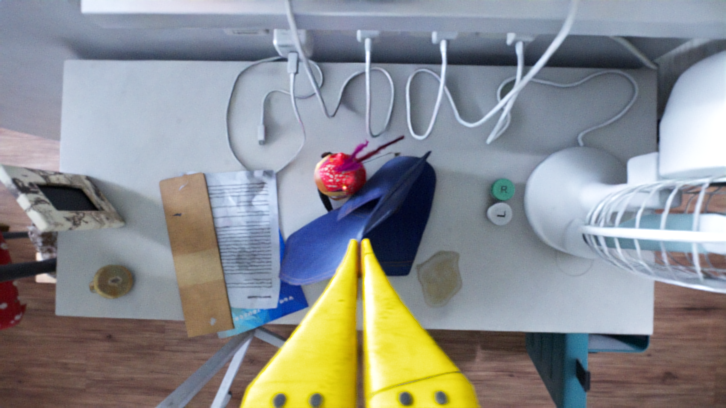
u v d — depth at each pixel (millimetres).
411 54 462
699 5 207
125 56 487
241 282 450
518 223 446
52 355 1208
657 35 223
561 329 443
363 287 149
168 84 456
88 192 433
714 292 1164
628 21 209
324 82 452
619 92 445
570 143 445
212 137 455
